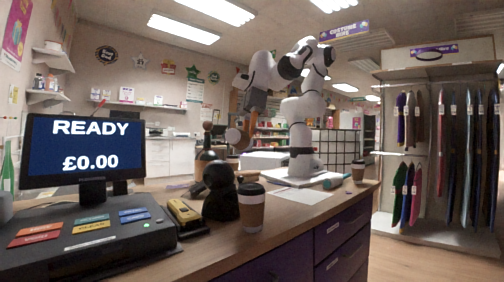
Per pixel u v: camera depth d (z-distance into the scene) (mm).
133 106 3153
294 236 459
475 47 2075
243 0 2521
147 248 259
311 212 559
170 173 3309
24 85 1062
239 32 3486
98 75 2660
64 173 273
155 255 267
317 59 1088
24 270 144
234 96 4899
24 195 1046
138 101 3104
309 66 5712
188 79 4089
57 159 269
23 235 183
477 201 1494
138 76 3210
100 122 340
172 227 297
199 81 4321
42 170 248
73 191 831
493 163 1529
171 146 3351
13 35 835
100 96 2697
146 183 2978
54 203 335
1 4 687
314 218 528
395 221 1934
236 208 465
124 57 2985
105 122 348
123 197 375
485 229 1850
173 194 572
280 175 943
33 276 149
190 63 4112
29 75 1125
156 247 270
